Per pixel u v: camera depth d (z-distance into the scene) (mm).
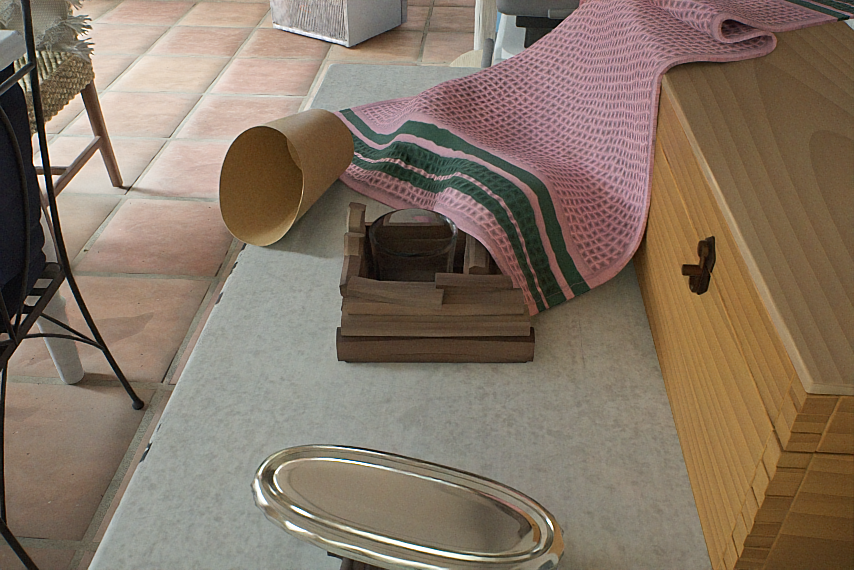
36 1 1963
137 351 1824
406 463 371
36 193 1305
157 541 372
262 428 431
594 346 488
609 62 612
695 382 398
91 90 2236
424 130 624
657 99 501
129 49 3504
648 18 578
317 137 594
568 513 385
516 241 511
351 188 650
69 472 1530
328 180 606
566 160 614
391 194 628
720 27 525
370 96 814
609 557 365
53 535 1412
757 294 318
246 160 619
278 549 368
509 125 664
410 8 4014
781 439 288
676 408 431
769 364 302
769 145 414
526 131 658
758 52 523
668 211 467
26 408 1673
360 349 468
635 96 549
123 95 3072
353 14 3435
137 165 2589
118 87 3139
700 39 542
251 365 473
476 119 661
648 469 408
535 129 659
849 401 269
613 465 410
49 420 1644
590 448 420
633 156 557
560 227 536
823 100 463
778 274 317
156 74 3256
